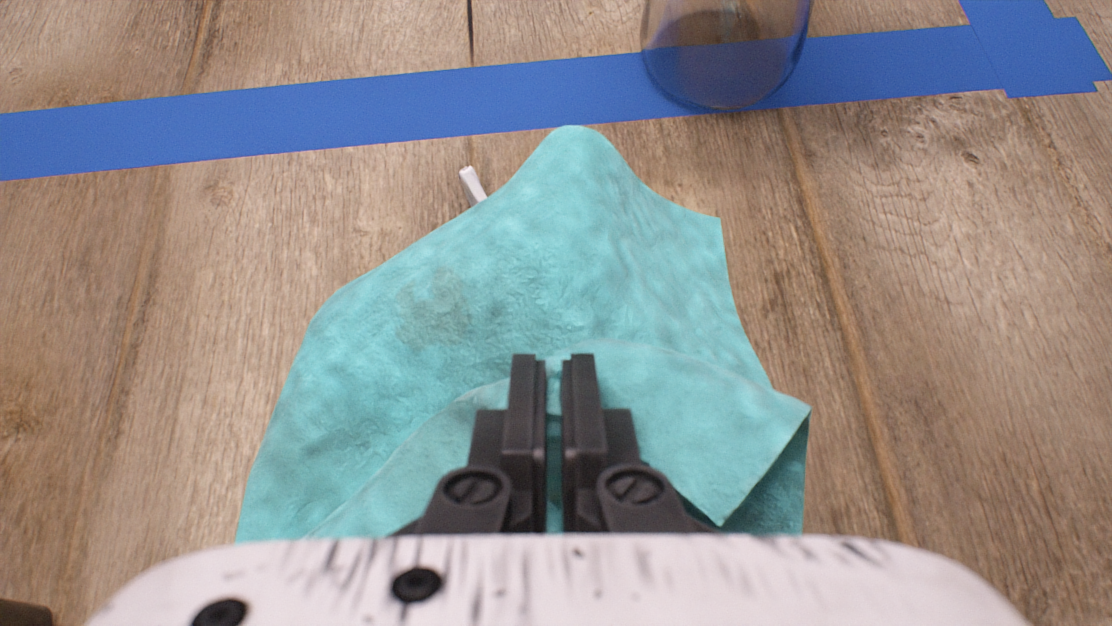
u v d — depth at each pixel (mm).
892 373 237
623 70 306
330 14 329
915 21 314
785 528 191
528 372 142
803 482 186
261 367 247
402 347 206
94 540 221
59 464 233
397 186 281
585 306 200
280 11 332
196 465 231
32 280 267
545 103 298
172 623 68
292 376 214
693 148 285
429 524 103
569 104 298
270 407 240
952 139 282
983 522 214
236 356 249
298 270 264
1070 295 248
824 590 71
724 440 149
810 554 76
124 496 227
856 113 290
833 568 74
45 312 260
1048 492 217
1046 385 233
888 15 316
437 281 206
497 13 325
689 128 290
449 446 195
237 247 270
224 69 315
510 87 303
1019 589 205
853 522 215
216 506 225
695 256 249
